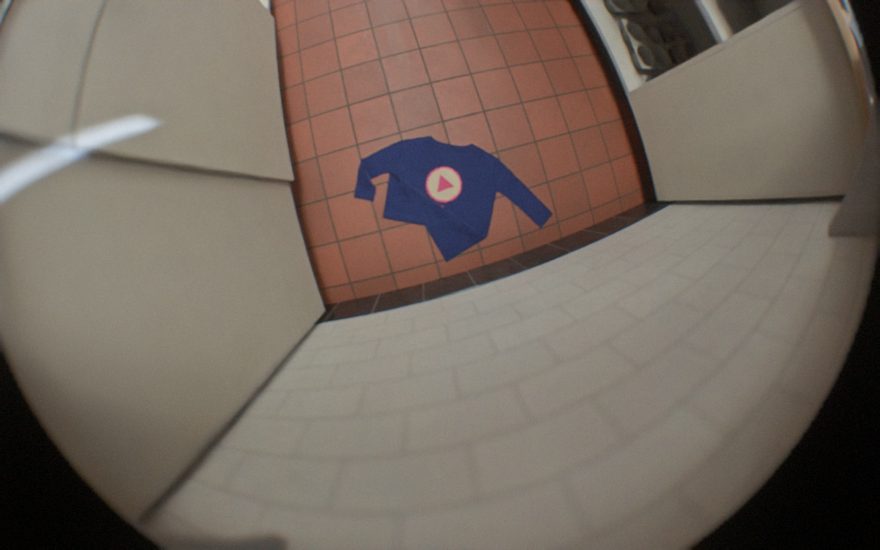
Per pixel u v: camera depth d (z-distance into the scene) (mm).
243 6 552
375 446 207
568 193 829
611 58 772
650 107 671
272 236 554
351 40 866
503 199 825
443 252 806
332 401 302
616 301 357
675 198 645
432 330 484
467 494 128
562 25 888
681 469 61
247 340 350
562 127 849
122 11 179
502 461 158
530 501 104
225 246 386
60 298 82
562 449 148
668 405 133
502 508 104
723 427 67
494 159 833
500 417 219
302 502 120
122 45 192
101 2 136
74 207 128
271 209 584
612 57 765
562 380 243
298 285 596
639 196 833
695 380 137
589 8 773
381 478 159
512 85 859
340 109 842
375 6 880
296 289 580
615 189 833
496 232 815
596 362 248
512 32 879
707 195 514
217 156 401
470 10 884
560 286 498
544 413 203
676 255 391
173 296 242
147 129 245
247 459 169
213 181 398
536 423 193
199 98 369
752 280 194
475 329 444
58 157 111
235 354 308
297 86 848
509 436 187
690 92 501
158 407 137
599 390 202
